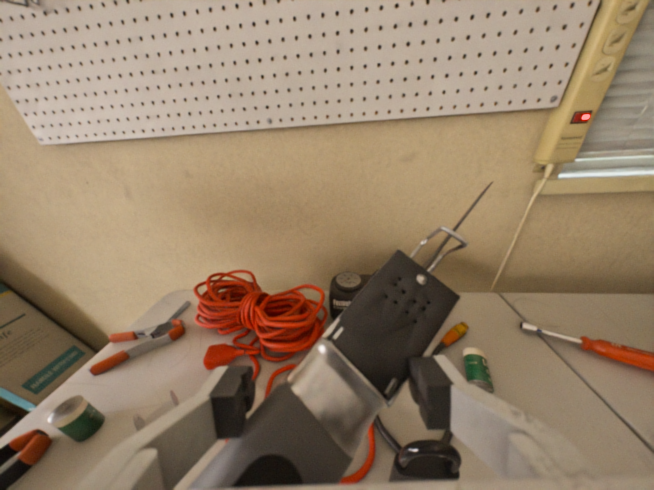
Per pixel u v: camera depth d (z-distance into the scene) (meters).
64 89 0.442
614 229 0.508
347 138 0.463
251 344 0.414
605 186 0.443
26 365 0.774
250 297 0.430
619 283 0.576
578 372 0.340
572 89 0.369
